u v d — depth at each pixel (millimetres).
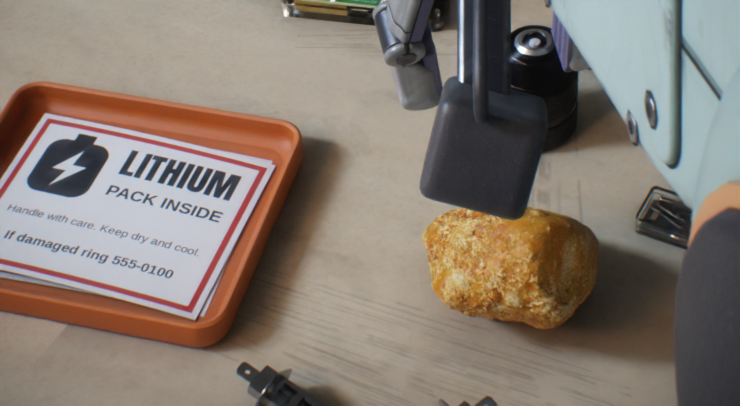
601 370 721
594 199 788
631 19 196
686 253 136
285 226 785
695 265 133
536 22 875
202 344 733
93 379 729
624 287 752
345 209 791
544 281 693
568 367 723
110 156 810
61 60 870
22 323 752
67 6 899
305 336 740
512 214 405
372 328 742
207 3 896
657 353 726
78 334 746
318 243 777
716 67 173
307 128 828
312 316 748
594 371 721
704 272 130
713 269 128
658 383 715
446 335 737
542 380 719
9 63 870
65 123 827
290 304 753
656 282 753
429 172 405
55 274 760
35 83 835
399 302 751
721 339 127
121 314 733
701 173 142
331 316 747
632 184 794
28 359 738
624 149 810
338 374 725
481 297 702
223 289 755
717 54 172
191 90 851
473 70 395
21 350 742
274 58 864
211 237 774
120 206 787
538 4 884
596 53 213
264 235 767
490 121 400
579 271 704
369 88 846
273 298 756
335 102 840
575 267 702
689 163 187
